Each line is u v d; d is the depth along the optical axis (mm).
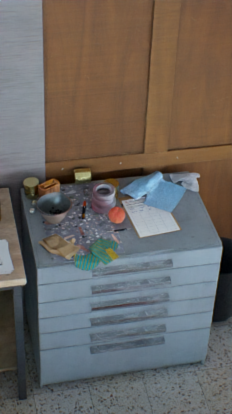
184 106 4507
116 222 4318
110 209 4323
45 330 4354
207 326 4591
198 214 4421
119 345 4509
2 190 4529
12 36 4034
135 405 4585
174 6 4112
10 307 4813
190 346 4665
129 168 4665
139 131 4548
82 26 4097
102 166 4619
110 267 4163
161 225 4339
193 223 4364
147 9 4111
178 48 4281
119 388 4670
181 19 4182
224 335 4992
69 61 4200
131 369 4683
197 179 4836
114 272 4151
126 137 4554
